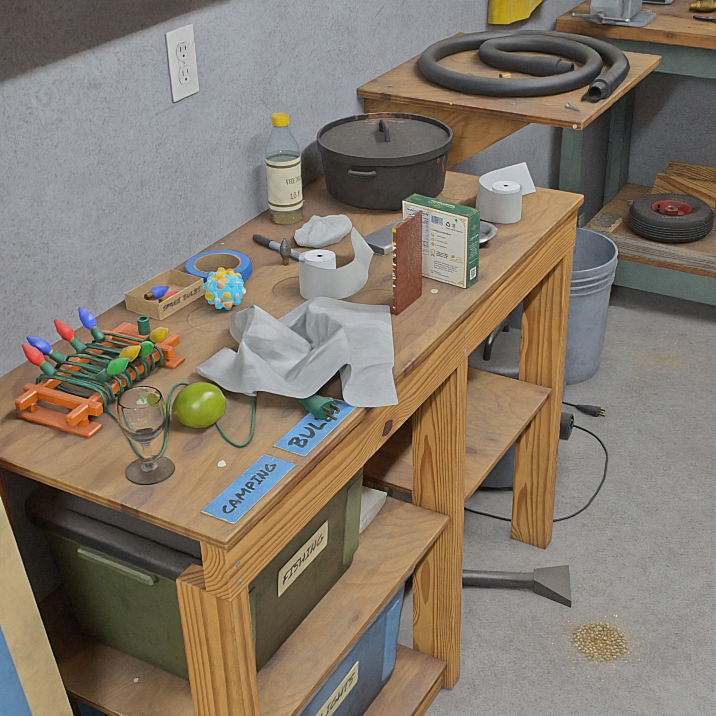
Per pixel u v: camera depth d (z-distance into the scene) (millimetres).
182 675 1736
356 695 2070
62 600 1911
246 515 1408
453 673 2279
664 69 3224
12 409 1632
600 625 2440
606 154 4067
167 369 1717
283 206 2146
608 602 2504
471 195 2268
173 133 1932
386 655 2144
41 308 1754
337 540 1866
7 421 1605
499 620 2465
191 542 1620
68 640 1830
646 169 4028
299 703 1706
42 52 1633
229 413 1608
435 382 1840
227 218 2128
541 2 3035
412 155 2117
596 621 2455
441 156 2176
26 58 1610
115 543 1615
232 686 1516
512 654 2378
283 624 1778
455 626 2221
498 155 3199
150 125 1875
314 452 1521
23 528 1836
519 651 2385
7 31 1569
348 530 1889
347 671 1987
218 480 1472
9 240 1663
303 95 2255
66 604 1903
